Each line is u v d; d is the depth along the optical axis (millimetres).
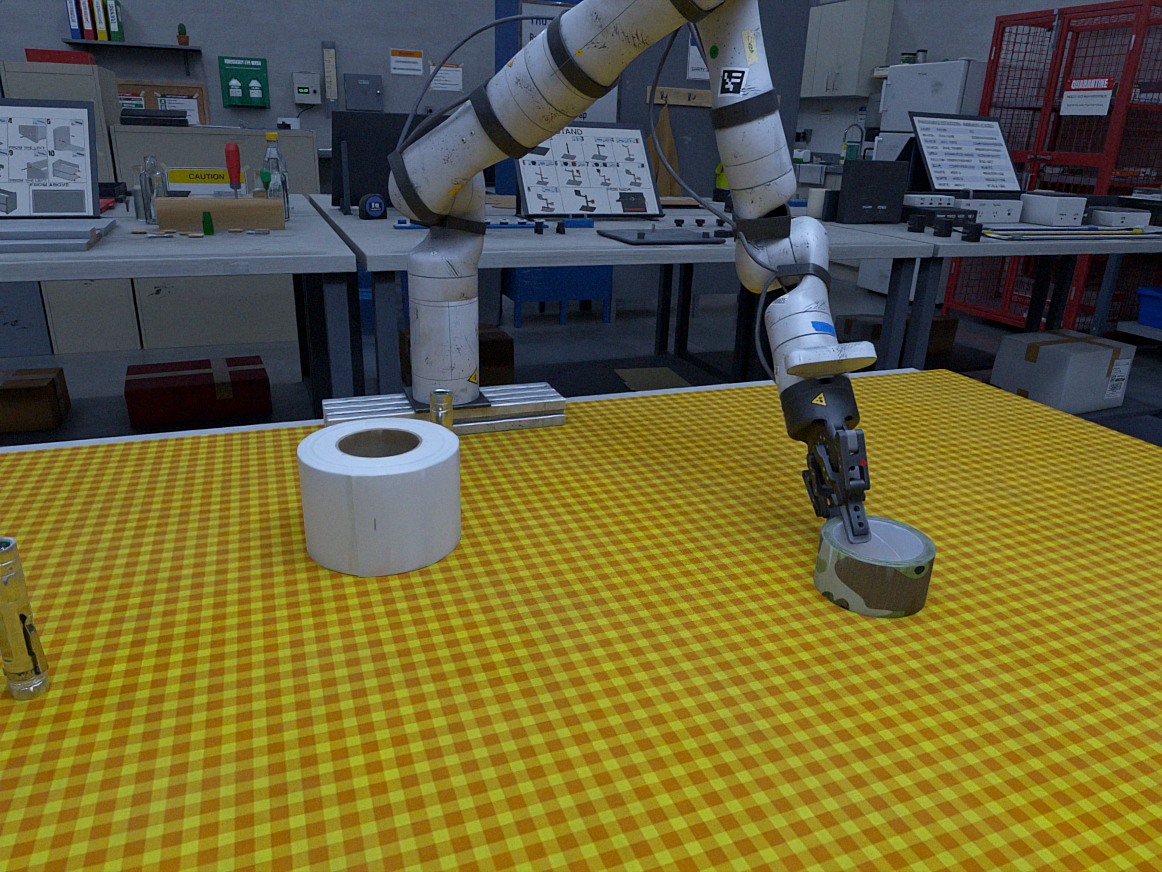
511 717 586
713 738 573
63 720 563
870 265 6262
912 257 2169
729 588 765
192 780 517
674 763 549
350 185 2396
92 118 1984
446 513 786
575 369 3290
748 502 947
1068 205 2864
